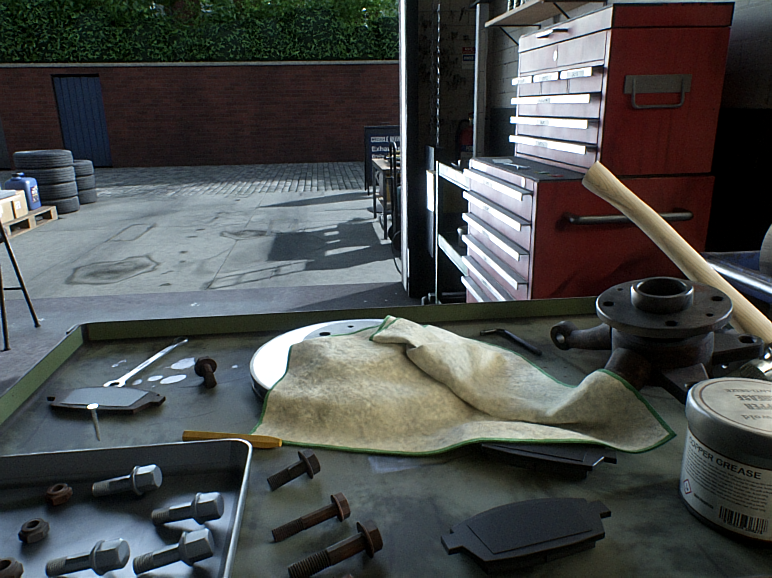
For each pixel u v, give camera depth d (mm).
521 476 515
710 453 438
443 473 521
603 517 444
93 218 6735
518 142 1951
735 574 406
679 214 1422
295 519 451
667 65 1397
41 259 4907
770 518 422
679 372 577
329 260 4703
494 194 1798
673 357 580
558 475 515
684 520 458
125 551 412
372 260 4678
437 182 2872
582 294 1530
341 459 544
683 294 580
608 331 661
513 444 532
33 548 438
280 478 501
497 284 1795
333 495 460
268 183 9594
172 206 7473
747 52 1449
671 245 746
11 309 3677
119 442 580
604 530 425
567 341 737
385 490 499
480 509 474
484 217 1922
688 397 464
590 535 420
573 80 1575
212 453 527
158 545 438
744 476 422
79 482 513
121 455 519
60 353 747
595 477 512
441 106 3585
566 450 521
